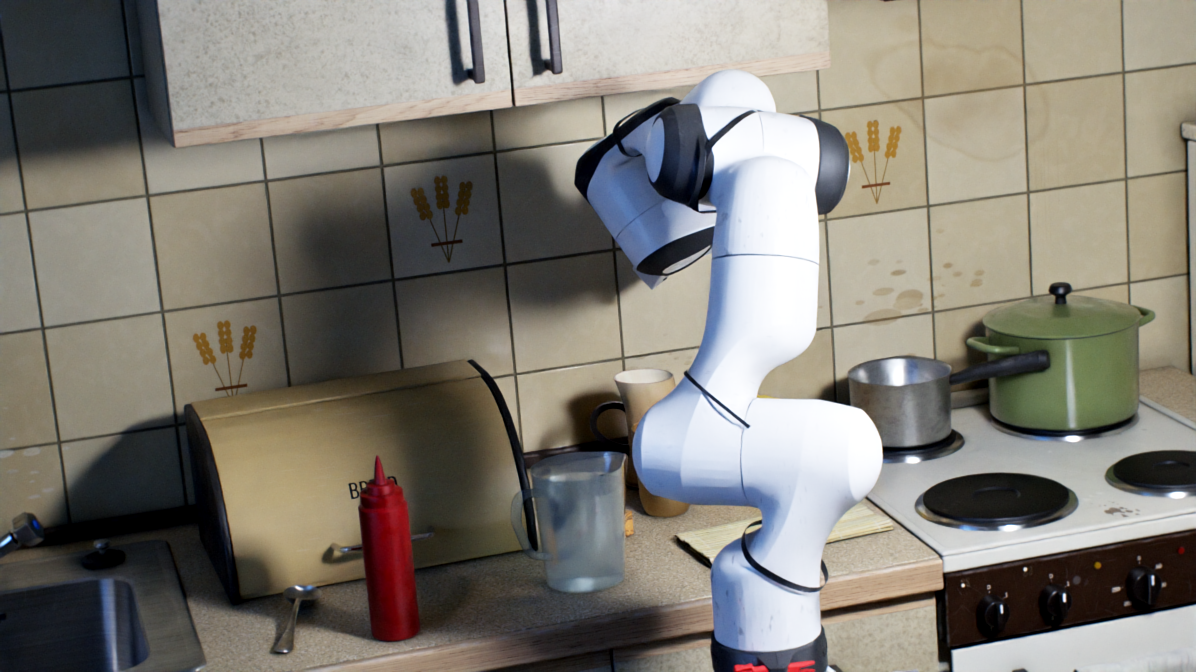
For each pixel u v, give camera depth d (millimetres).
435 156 3156
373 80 2794
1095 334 3176
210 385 3145
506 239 3207
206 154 3077
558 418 3283
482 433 2969
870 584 2793
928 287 3386
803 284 2426
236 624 2792
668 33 2876
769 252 2415
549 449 3285
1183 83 3421
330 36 2770
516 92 2842
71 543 3128
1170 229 3467
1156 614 2905
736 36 2899
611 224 2926
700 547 2888
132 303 3094
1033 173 3390
